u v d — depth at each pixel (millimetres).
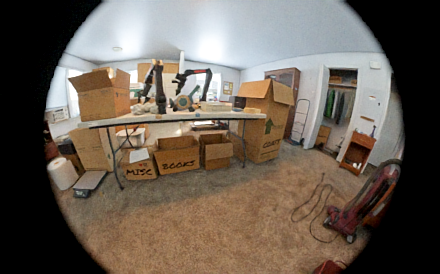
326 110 1990
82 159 594
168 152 981
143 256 285
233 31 1569
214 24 1363
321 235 408
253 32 1514
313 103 1955
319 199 744
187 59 3259
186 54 2796
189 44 2143
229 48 2381
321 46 1215
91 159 668
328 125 2105
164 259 314
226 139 1387
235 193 932
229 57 3044
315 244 362
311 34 1033
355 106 1082
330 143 2076
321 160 1537
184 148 1049
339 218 393
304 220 580
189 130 2666
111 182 714
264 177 1164
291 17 848
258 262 349
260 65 3325
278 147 1576
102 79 347
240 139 1316
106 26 630
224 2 815
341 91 1621
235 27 1427
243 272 298
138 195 705
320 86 1510
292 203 772
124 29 937
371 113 806
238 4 836
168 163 1037
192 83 3811
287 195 878
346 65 1034
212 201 819
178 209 694
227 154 1210
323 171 1211
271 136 1377
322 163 1435
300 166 1386
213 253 410
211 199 844
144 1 541
